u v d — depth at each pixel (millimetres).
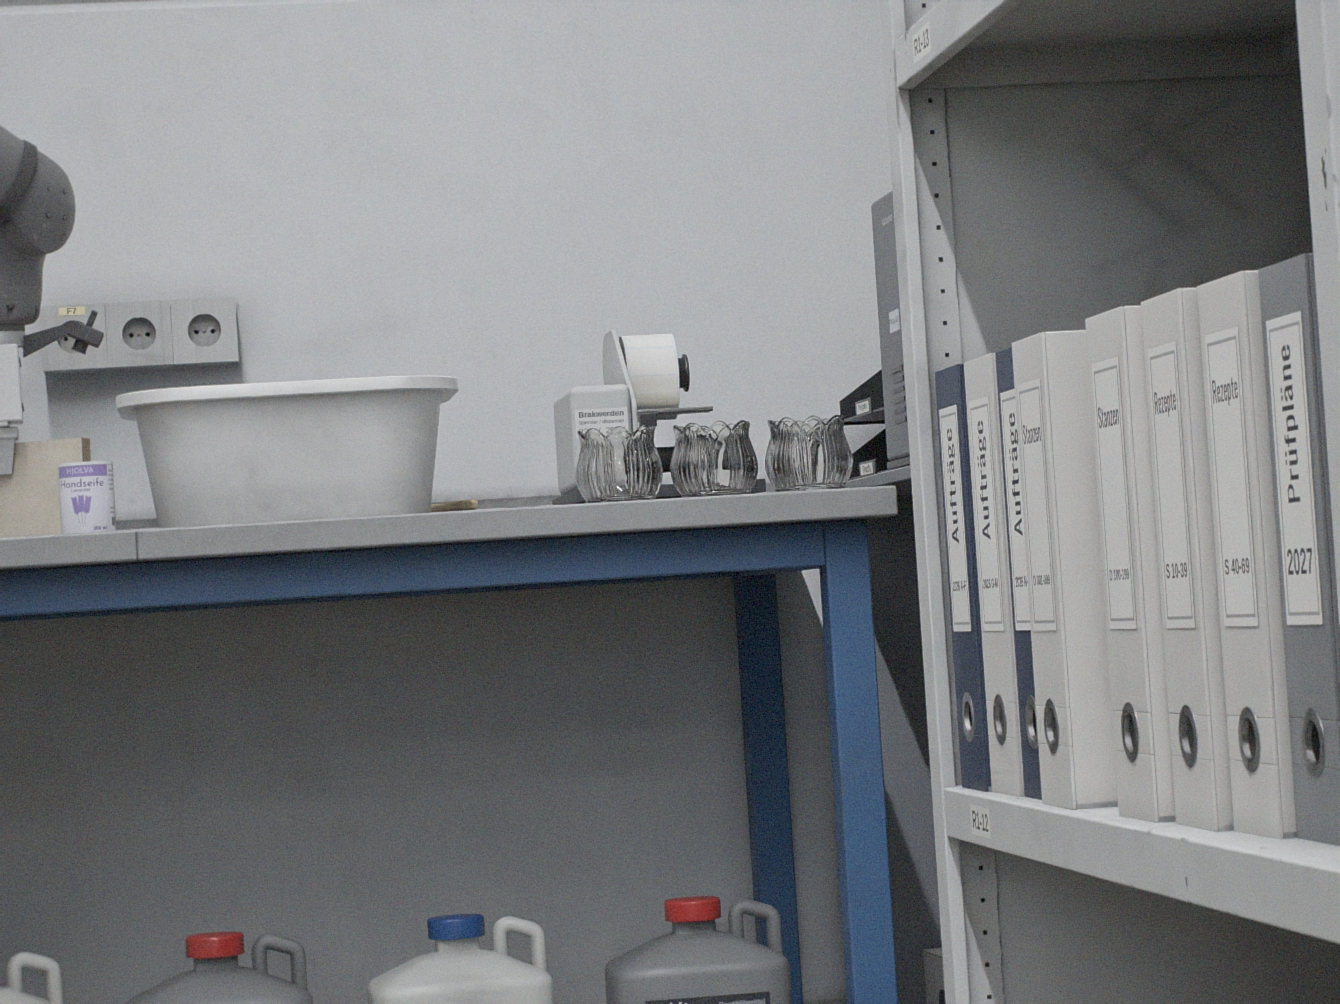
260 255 3902
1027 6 2412
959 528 2479
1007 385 2338
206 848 3865
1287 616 1834
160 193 3890
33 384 3861
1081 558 2202
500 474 3928
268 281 3902
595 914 3922
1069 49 2588
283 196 3908
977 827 2425
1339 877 1633
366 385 3402
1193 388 1937
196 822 3865
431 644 3909
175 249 3889
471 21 3946
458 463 3922
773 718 3882
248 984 3362
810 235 3990
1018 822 2299
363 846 3889
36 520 3419
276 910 3873
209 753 3870
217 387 3382
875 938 3304
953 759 2542
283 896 3874
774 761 3880
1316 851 1749
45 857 3840
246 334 3896
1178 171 2602
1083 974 2565
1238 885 1799
